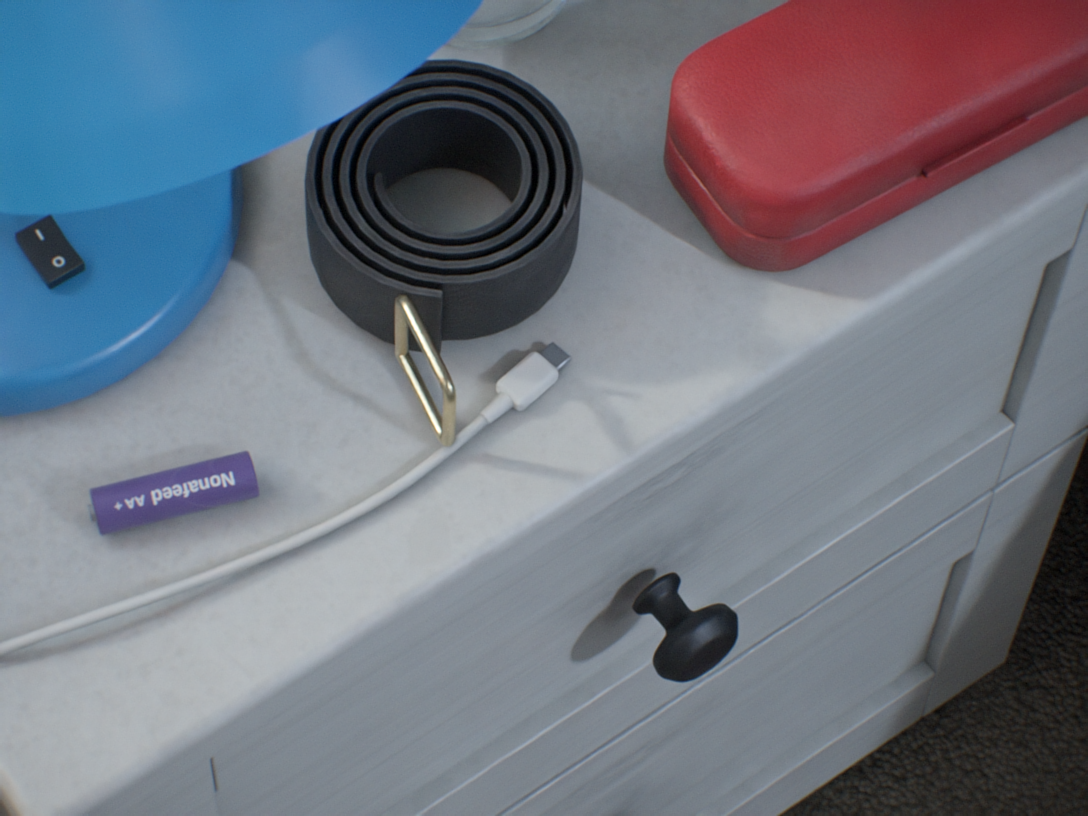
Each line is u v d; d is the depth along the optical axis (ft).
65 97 2.195
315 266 3.287
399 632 3.176
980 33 3.291
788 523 3.862
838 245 3.324
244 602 3.131
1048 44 3.286
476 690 3.633
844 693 4.563
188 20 2.167
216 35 2.170
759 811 4.656
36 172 2.227
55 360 3.190
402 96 3.280
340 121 3.286
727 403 3.263
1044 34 3.292
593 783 4.071
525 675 3.695
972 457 4.020
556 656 3.711
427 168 3.367
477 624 3.406
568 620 3.646
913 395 3.791
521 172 3.250
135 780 3.050
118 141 2.188
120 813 3.085
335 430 3.228
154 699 3.079
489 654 3.572
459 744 3.733
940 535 4.185
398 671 3.368
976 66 3.271
